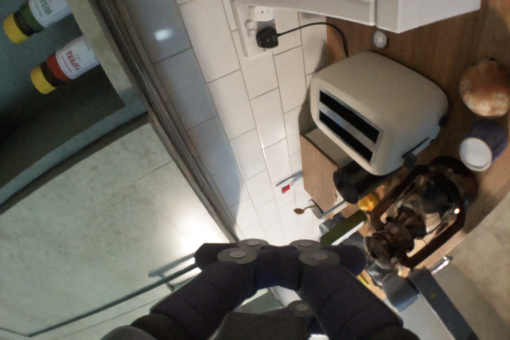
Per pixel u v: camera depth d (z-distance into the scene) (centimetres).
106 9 19.7
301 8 27.2
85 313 40.4
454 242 46.8
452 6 18.0
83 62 22.3
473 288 123.2
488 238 104.3
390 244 36.2
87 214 26.6
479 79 24.5
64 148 21.6
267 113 69.5
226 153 71.8
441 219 35.5
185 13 43.0
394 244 35.7
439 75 35.4
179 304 6.7
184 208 32.9
